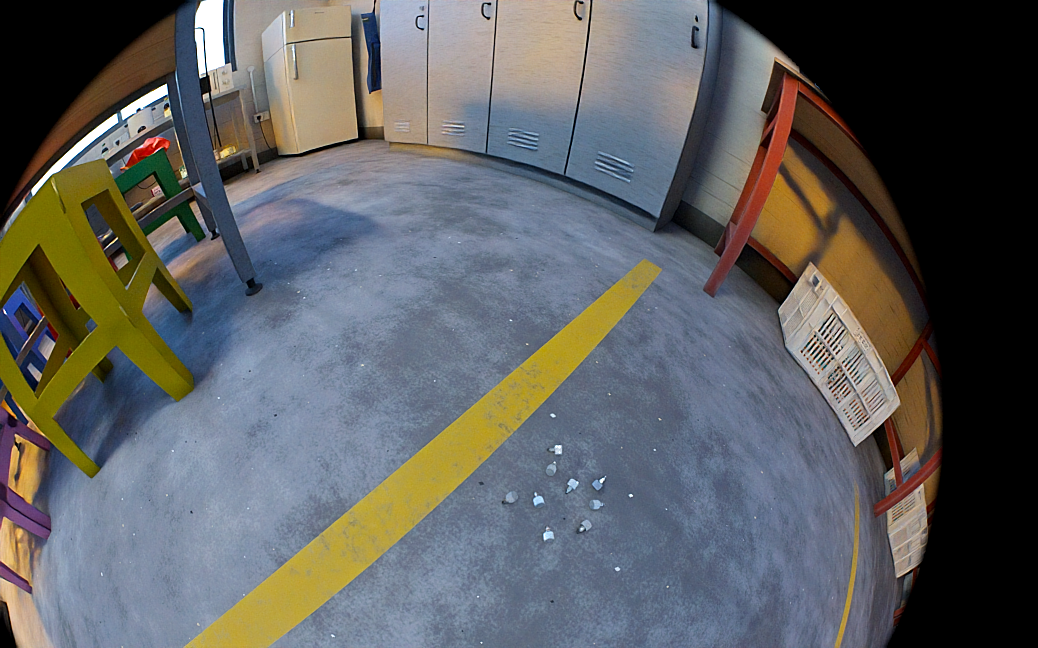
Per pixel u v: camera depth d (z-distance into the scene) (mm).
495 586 265
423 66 746
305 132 1409
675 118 407
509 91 689
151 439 328
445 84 793
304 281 522
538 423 363
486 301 485
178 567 239
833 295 284
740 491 308
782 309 611
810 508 274
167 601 212
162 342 318
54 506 213
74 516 224
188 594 225
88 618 139
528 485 321
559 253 601
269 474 316
